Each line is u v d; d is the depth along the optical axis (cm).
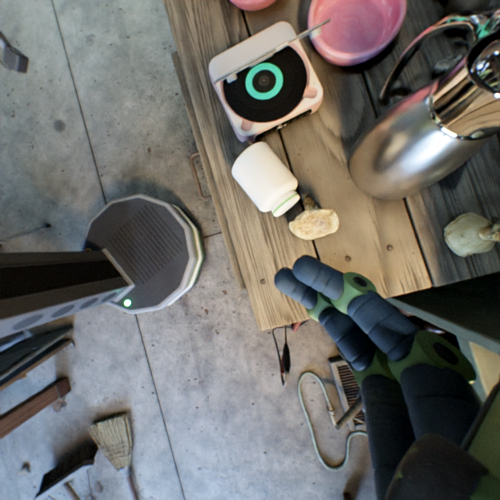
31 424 128.6
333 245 27.2
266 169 22.0
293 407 111.3
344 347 8.3
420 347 5.8
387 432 5.7
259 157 22.2
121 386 122.3
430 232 25.9
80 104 127.5
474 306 26.7
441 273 25.7
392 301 37.1
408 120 17.5
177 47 29.9
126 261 94.5
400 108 18.6
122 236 94.9
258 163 22.1
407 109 17.7
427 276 26.0
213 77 26.4
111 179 124.6
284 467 111.4
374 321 6.9
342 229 27.1
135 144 123.1
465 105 13.5
